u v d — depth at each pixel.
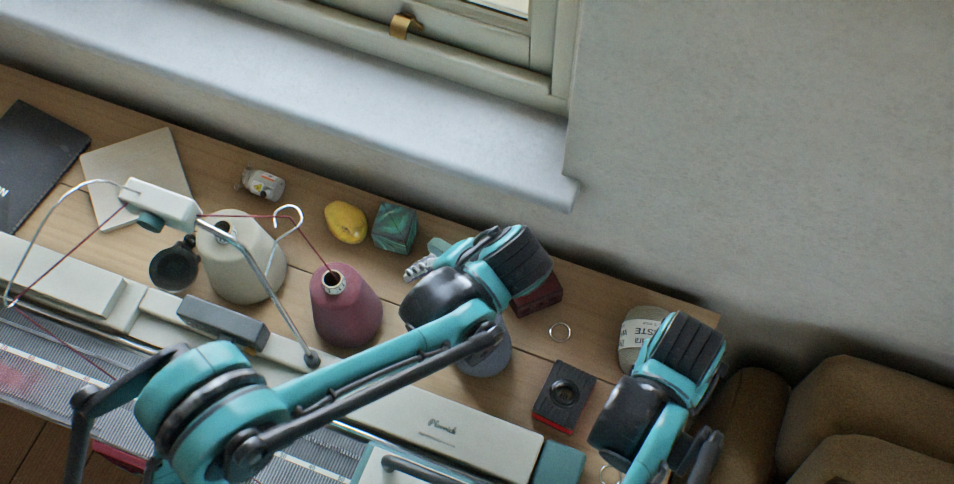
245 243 1.419
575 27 1.199
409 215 1.529
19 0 1.498
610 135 1.214
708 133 1.131
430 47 1.372
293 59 1.444
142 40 1.464
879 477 1.301
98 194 1.614
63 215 1.614
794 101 1.022
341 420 1.409
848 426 1.375
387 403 1.390
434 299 1.048
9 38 1.682
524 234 1.080
